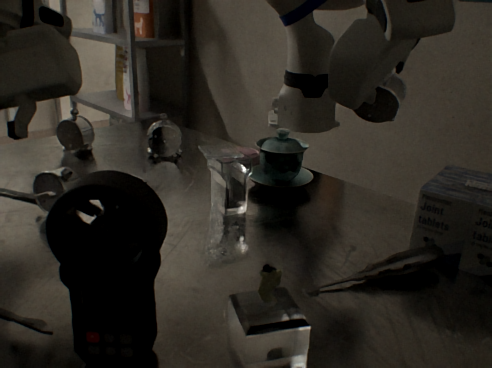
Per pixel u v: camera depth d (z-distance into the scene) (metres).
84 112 4.216
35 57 0.555
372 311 0.536
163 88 2.894
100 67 4.200
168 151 0.975
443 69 1.707
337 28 1.963
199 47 2.577
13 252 0.625
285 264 0.619
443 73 1.710
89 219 0.718
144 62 2.539
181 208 0.764
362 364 0.460
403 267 0.588
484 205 0.583
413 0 0.468
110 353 0.437
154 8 2.492
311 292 0.560
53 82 0.544
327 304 0.544
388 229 0.722
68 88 0.557
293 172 0.828
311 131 1.189
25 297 0.538
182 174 0.903
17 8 0.577
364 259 0.638
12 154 0.971
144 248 0.394
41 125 3.983
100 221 0.391
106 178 0.390
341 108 2.041
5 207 0.746
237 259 0.626
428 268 0.624
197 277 0.584
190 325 0.502
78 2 3.904
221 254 0.636
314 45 1.126
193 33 2.584
